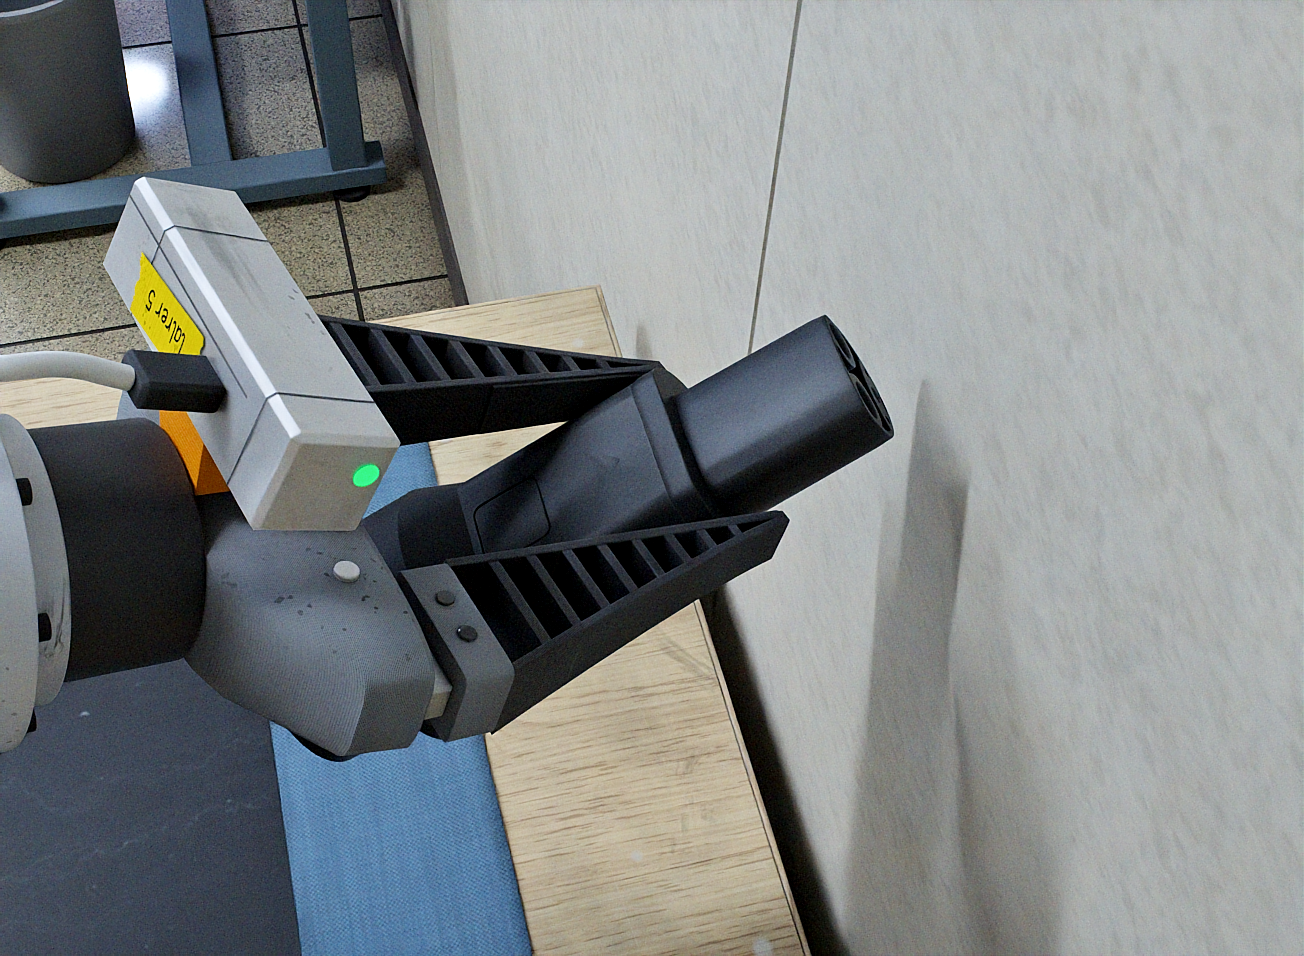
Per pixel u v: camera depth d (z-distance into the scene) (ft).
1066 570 1.397
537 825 2.333
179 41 6.778
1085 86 1.216
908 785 1.927
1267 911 1.180
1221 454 1.124
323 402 1.128
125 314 6.185
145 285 1.231
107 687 2.418
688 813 2.353
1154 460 1.215
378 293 6.294
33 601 1.117
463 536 1.594
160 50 6.974
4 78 6.045
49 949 2.206
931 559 1.712
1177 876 1.304
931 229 1.551
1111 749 1.377
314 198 6.550
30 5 6.513
